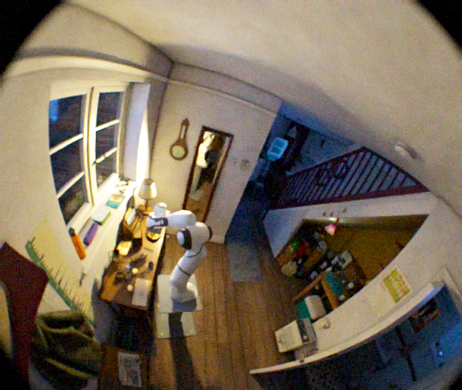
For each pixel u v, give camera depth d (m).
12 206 0.160
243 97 1.622
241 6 0.226
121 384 0.583
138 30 0.405
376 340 1.214
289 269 2.812
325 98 0.843
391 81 0.244
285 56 0.511
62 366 0.184
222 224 2.698
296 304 2.407
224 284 2.302
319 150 3.704
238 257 2.819
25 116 0.127
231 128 1.831
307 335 1.485
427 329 0.743
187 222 0.897
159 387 0.927
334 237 2.879
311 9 0.158
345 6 0.097
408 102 0.261
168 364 1.181
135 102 1.104
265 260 3.000
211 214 2.550
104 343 0.790
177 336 1.472
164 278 1.263
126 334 1.022
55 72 0.161
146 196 1.528
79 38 0.154
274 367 1.077
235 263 2.690
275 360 1.570
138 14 0.244
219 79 1.464
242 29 0.377
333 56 0.330
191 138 1.835
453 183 0.327
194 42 0.609
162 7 0.228
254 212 4.194
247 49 0.574
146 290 1.087
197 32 0.465
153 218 1.011
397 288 0.880
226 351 1.531
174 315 1.367
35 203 0.287
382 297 0.989
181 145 1.834
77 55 0.210
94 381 0.445
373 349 1.194
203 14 0.296
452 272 0.423
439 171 0.411
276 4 0.184
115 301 0.899
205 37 0.518
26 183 0.222
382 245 1.886
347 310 1.298
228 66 1.034
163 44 0.672
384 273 1.055
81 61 0.245
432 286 0.317
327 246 2.998
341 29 0.180
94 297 0.821
